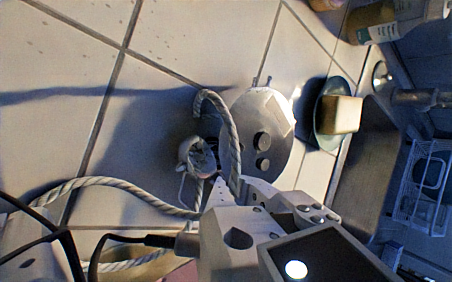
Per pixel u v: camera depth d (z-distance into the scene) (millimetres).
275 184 351
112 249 212
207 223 105
